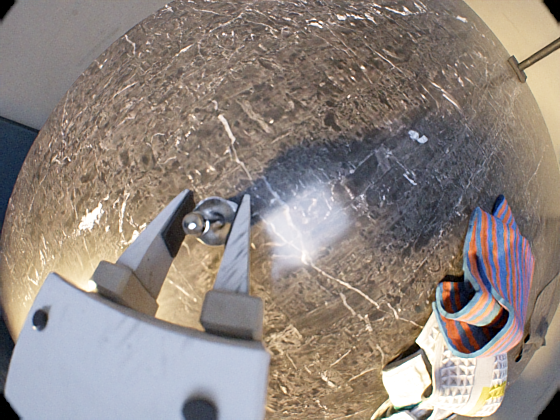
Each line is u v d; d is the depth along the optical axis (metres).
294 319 0.130
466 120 0.136
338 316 0.130
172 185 0.132
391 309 0.130
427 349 0.109
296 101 0.134
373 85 0.135
